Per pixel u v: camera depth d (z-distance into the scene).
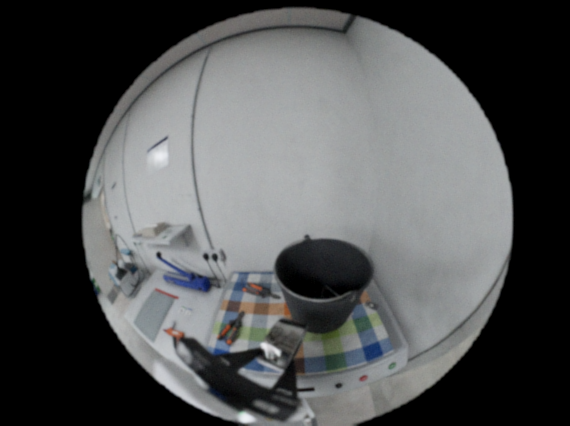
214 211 0.665
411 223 0.425
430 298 0.264
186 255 0.767
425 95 0.153
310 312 0.305
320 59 0.357
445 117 0.131
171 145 0.488
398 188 0.488
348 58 0.337
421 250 0.363
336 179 0.640
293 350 0.155
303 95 0.471
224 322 0.411
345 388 0.164
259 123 0.520
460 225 0.185
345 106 0.495
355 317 0.427
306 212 0.695
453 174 0.190
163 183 0.567
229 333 0.365
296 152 0.586
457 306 0.126
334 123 0.534
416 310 0.317
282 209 0.683
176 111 0.400
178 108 0.394
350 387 0.164
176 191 0.600
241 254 0.771
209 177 0.596
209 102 0.431
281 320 0.228
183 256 0.771
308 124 0.535
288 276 0.495
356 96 0.466
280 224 0.712
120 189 0.479
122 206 0.548
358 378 0.188
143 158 0.462
